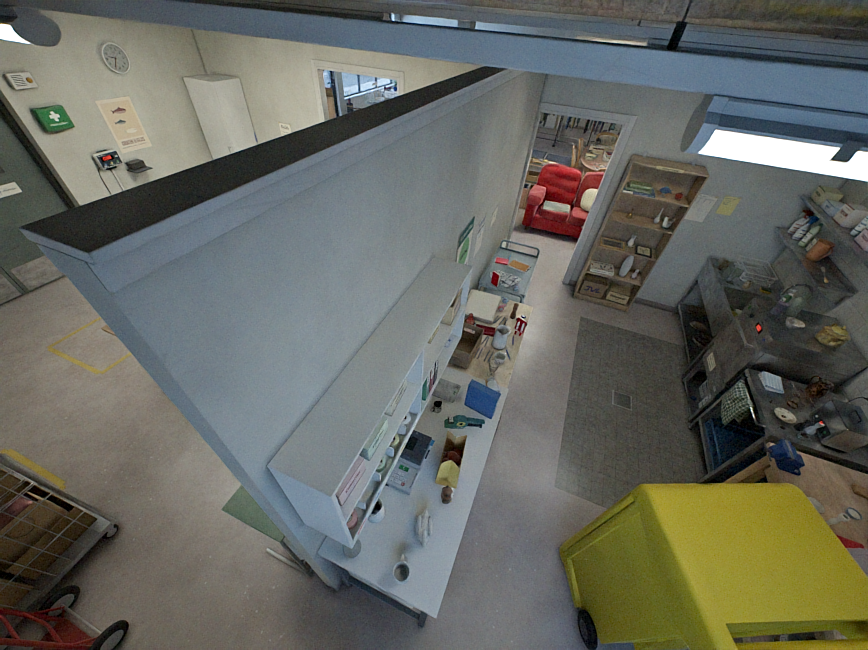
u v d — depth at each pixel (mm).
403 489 1932
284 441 1127
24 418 3107
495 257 3870
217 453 979
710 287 3908
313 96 4818
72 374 3477
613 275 4556
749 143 574
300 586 2351
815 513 1618
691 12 1213
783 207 3627
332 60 4419
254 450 993
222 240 684
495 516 2748
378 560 1724
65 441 2978
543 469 3053
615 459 3162
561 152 9958
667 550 1511
